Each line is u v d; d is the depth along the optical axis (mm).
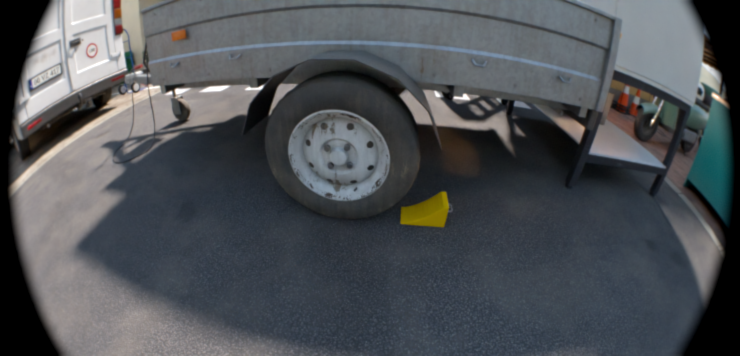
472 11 731
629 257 767
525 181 1273
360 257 859
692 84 692
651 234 856
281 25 830
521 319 635
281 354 556
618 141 1268
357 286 759
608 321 556
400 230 973
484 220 1020
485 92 1033
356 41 840
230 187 1163
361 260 848
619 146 1196
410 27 796
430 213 968
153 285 659
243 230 933
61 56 1412
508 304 685
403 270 815
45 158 1364
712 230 739
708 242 673
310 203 971
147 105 2482
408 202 1117
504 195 1167
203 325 586
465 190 1198
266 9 794
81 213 868
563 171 1375
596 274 731
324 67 894
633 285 645
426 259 854
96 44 1933
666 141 2195
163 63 925
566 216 1025
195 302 645
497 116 2141
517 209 1077
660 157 1697
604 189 1211
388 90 794
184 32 841
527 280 755
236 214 1007
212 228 926
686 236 779
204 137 1644
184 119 1926
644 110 1816
